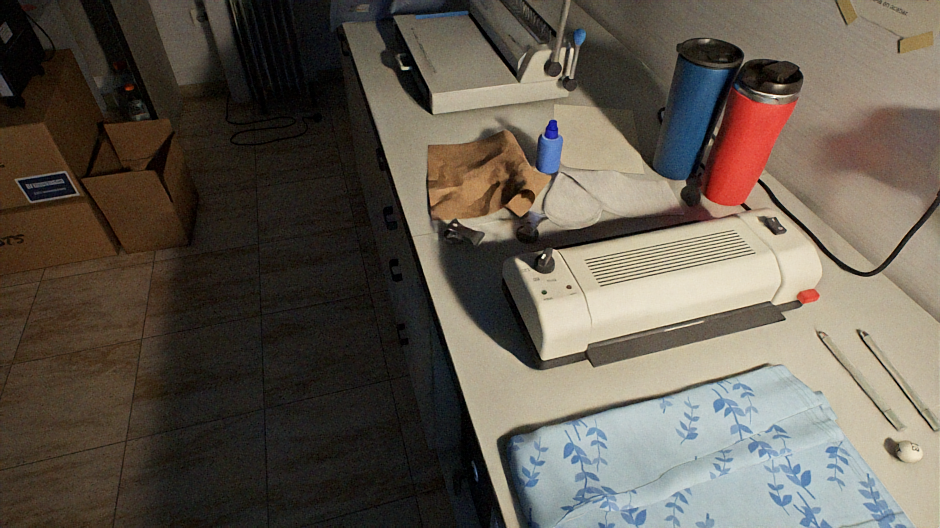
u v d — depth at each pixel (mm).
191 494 1426
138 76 2206
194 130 2651
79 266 1996
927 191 698
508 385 625
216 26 2434
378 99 1079
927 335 688
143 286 1933
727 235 680
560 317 593
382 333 1808
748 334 684
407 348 1513
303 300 1902
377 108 1055
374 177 1521
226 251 2066
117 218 1936
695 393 608
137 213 1941
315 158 2506
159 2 2544
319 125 2705
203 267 2005
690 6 1055
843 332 689
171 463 1484
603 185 881
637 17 1227
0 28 1644
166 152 2132
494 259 769
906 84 698
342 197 2309
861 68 751
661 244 666
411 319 1249
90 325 1807
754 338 679
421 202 855
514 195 807
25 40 1771
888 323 701
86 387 1643
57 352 1730
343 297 1916
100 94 2632
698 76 780
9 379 1657
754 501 535
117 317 1833
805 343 676
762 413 588
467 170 891
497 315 697
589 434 571
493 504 548
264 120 2718
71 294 1900
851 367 642
